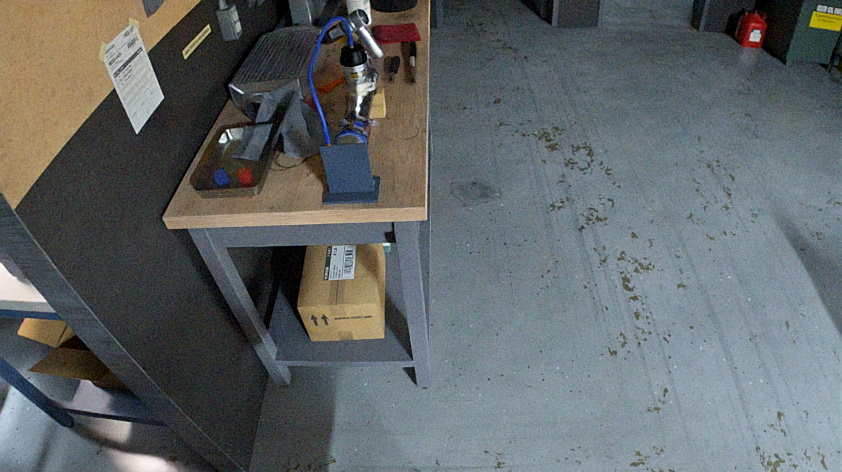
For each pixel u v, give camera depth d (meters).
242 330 1.581
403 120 1.312
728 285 1.928
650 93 3.064
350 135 1.071
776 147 2.600
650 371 1.690
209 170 1.188
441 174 2.566
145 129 1.052
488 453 1.534
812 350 1.651
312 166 1.193
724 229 2.160
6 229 0.684
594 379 1.692
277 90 1.354
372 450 1.566
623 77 3.226
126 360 0.972
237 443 1.460
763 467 1.369
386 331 1.671
